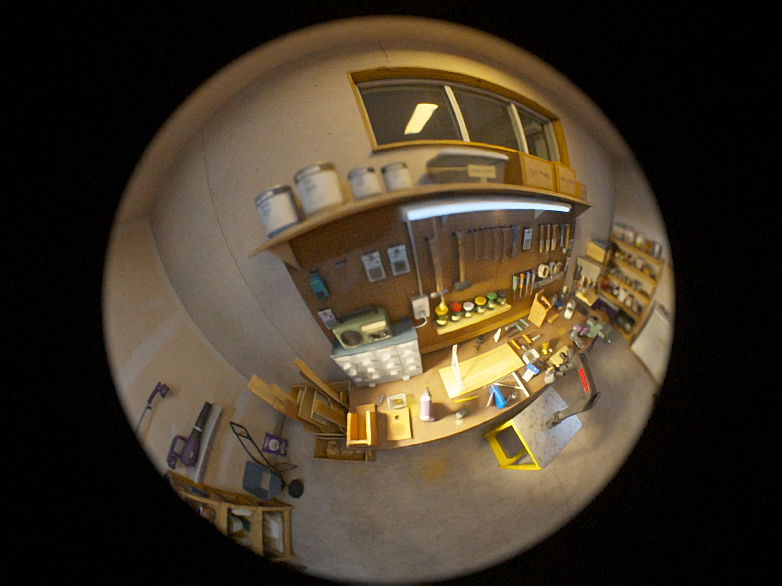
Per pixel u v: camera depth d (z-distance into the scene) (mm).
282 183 483
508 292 928
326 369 1190
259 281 719
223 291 698
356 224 625
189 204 320
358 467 989
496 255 733
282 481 647
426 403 631
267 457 897
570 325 779
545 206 440
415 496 646
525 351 842
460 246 676
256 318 847
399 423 726
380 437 682
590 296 762
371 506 588
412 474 860
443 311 836
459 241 664
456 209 467
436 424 680
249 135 272
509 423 590
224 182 369
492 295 847
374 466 990
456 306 855
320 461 1043
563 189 355
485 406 668
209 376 777
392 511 528
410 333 832
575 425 276
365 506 588
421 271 780
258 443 926
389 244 690
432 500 574
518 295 959
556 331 823
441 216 626
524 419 532
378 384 1018
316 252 666
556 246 750
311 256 672
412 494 671
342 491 735
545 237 709
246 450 660
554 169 314
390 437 661
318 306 822
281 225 434
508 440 722
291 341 985
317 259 684
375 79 251
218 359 971
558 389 932
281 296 791
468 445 967
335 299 811
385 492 723
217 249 551
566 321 832
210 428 435
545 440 347
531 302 1029
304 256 666
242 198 459
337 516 456
